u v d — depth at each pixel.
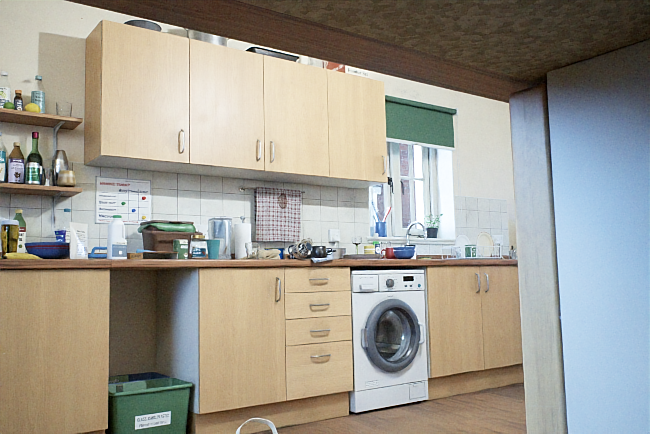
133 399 2.874
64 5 3.416
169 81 3.395
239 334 3.189
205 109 3.507
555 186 0.230
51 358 2.656
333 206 4.374
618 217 0.210
